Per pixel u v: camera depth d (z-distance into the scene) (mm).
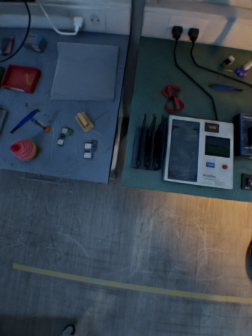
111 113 440
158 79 455
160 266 1067
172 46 472
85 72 457
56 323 1018
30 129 437
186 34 445
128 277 1059
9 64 453
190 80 453
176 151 391
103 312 1026
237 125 404
